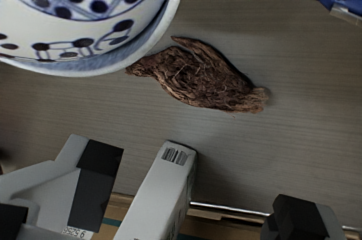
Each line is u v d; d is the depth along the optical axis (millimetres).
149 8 97
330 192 246
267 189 272
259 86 197
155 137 276
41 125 333
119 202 395
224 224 314
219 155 262
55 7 88
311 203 115
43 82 276
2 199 79
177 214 267
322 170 231
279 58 178
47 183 89
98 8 90
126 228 237
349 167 219
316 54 168
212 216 334
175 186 251
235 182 282
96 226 105
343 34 156
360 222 259
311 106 194
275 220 119
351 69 168
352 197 241
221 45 185
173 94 204
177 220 275
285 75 185
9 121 352
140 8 95
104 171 100
